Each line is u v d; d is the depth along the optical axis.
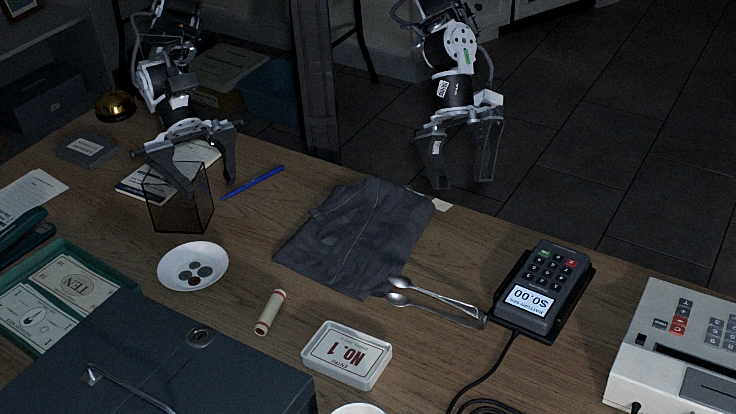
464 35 1.000
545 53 3.223
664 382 0.840
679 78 3.005
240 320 1.032
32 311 1.049
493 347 0.973
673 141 2.646
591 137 2.688
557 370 0.938
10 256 1.148
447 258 1.114
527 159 2.596
